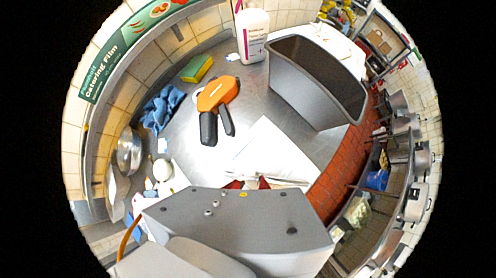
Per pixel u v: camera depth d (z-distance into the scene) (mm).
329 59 175
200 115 251
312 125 275
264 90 307
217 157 283
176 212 60
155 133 295
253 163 278
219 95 254
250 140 286
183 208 68
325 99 166
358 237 572
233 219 60
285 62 170
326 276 372
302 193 87
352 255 427
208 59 296
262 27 181
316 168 272
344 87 199
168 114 281
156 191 263
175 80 329
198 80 307
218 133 292
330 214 1007
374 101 1228
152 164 283
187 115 303
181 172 278
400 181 410
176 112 306
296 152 279
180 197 86
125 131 236
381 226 366
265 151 282
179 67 319
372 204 728
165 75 293
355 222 681
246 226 53
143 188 271
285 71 193
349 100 209
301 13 393
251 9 122
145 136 299
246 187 271
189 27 208
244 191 106
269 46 162
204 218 59
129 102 233
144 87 263
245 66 324
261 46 254
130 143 276
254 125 291
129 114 263
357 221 684
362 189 713
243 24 161
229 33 335
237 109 300
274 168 275
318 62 208
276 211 66
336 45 283
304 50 208
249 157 280
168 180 275
